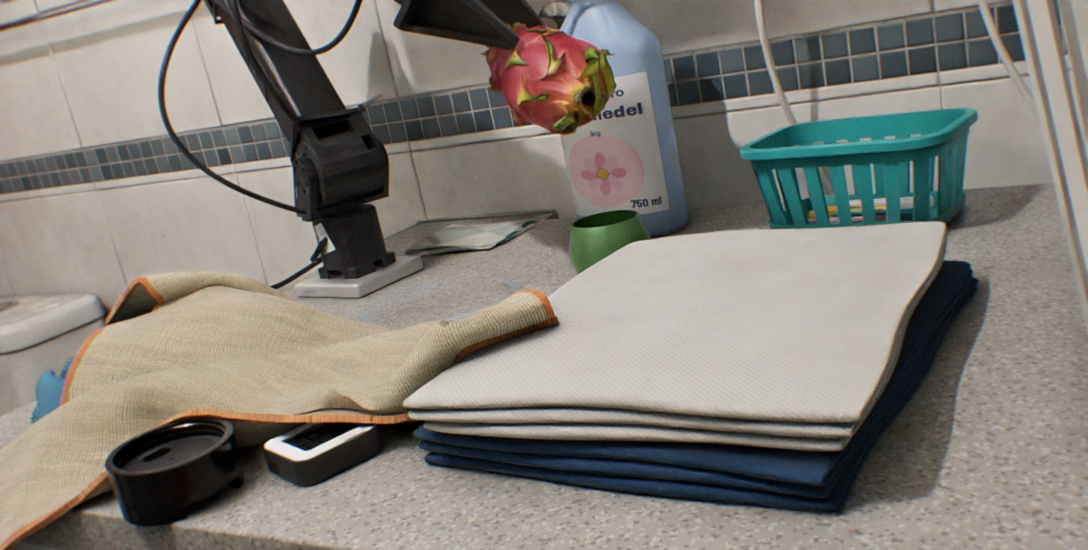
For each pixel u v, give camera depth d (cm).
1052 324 55.1
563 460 47.2
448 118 114.9
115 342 66.0
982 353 53.2
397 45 114.9
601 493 46.3
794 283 55.4
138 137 141.1
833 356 44.8
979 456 43.0
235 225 137.5
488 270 91.7
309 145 88.8
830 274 55.9
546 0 104.2
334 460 53.8
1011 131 87.1
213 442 56.1
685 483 44.2
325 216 92.7
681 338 50.6
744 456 42.6
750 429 41.8
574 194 95.2
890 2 88.4
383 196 95.0
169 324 68.4
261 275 138.3
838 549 38.3
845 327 47.9
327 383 61.3
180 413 57.8
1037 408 46.1
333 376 61.8
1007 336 54.7
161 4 130.6
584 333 53.8
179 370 61.9
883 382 42.6
